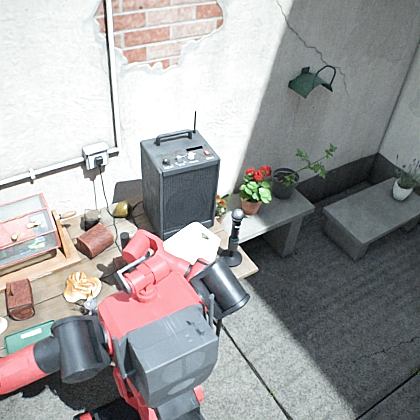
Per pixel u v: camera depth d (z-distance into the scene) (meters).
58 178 1.963
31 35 1.500
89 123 1.872
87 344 1.036
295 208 2.674
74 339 1.024
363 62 2.648
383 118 3.209
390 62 2.805
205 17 1.847
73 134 1.862
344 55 2.507
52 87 1.671
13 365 1.031
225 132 2.378
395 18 2.544
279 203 2.697
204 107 2.180
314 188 3.292
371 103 2.990
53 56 1.594
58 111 1.752
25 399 2.107
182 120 2.156
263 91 2.335
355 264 2.971
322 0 2.142
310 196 3.336
